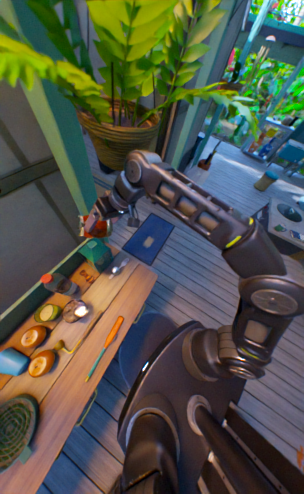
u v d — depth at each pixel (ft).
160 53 0.661
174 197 0.730
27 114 1.379
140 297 2.247
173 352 1.611
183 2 0.719
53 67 0.375
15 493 1.200
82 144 1.449
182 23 0.743
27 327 1.805
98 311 2.040
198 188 0.791
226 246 0.693
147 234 6.374
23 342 1.567
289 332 5.105
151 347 3.495
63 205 2.353
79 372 1.666
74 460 2.892
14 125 1.340
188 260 6.027
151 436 1.048
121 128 0.773
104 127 0.772
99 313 1.978
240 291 0.784
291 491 0.839
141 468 0.937
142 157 0.720
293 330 5.171
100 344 1.841
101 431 3.154
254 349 0.965
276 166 13.701
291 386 4.230
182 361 1.581
